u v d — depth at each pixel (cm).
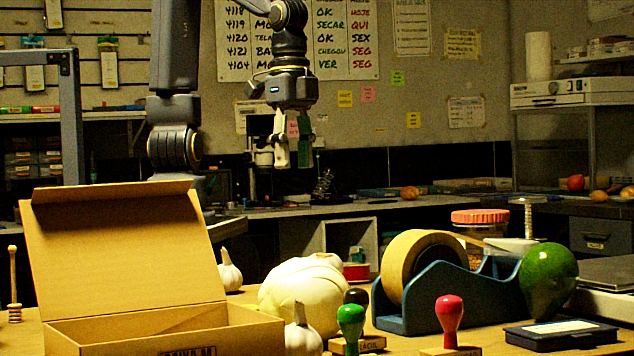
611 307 128.8
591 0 464.3
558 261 129.1
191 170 185.4
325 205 433.5
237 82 460.3
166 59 182.4
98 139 435.0
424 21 499.6
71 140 195.6
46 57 194.8
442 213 506.3
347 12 481.5
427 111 501.9
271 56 466.1
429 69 501.7
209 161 455.2
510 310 135.0
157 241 120.1
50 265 113.6
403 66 495.6
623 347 117.1
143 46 440.1
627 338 121.8
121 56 436.2
